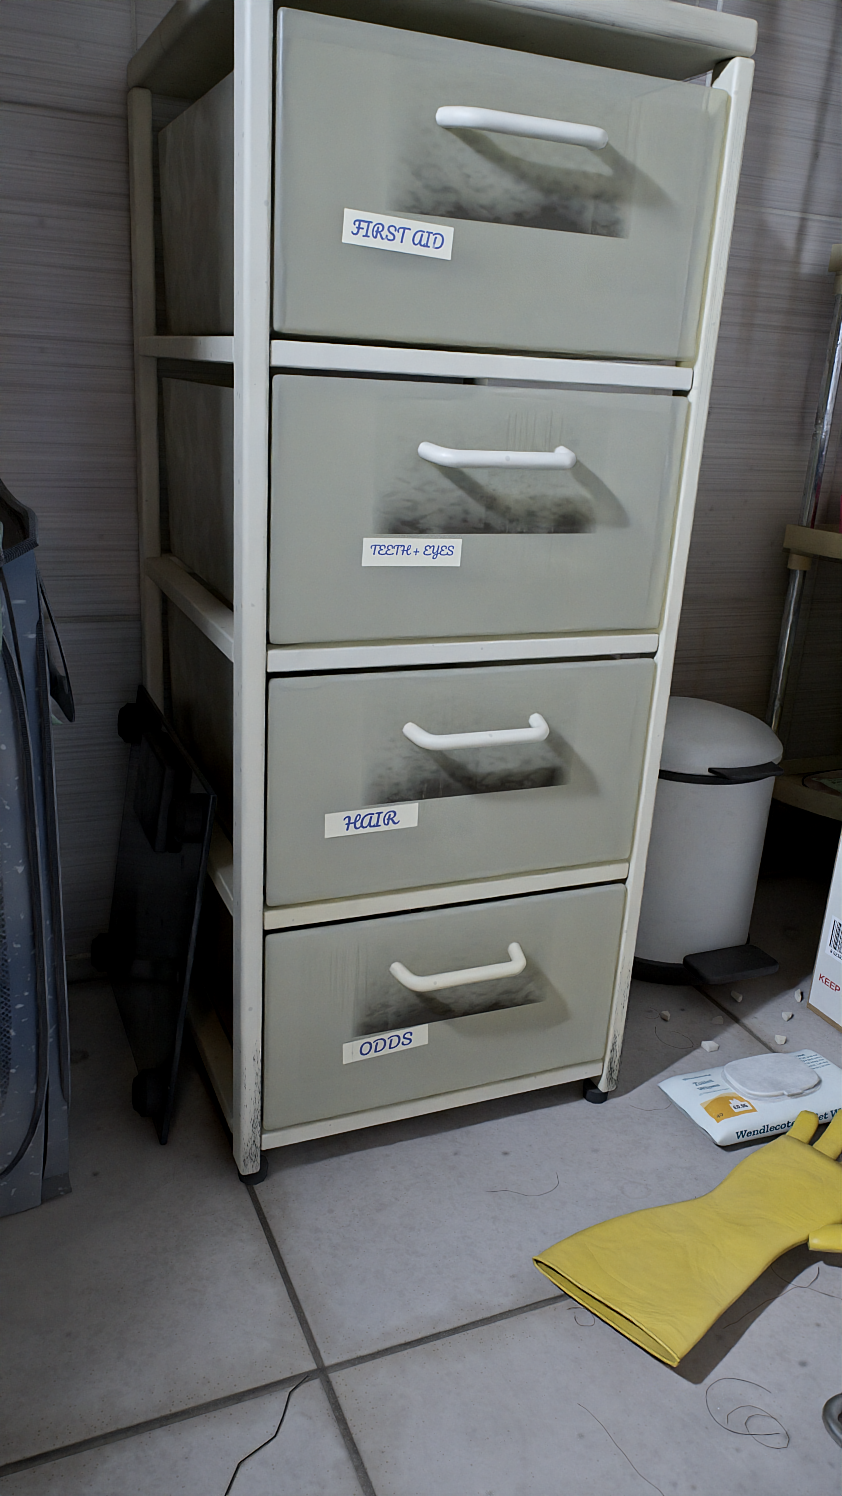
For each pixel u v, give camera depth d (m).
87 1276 0.762
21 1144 0.794
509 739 0.775
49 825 0.741
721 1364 0.723
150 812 0.929
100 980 1.120
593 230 0.706
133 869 1.038
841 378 1.302
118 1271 0.767
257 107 0.610
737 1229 0.792
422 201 0.659
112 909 1.121
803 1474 0.653
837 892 1.093
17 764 0.710
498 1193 0.862
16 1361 0.695
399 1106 0.886
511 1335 0.735
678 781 1.099
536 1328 0.742
